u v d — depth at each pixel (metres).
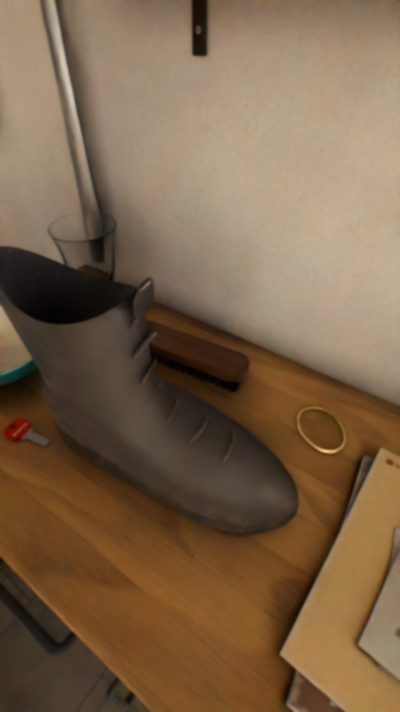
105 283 0.314
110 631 0.297
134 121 0.462
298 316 0.485
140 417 0.323
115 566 0.332
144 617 0.304
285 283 0.468
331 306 0.449
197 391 0.486
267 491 0.318
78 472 0.400
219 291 0.541
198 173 0.451
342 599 0.304
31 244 0.771
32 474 0.398
